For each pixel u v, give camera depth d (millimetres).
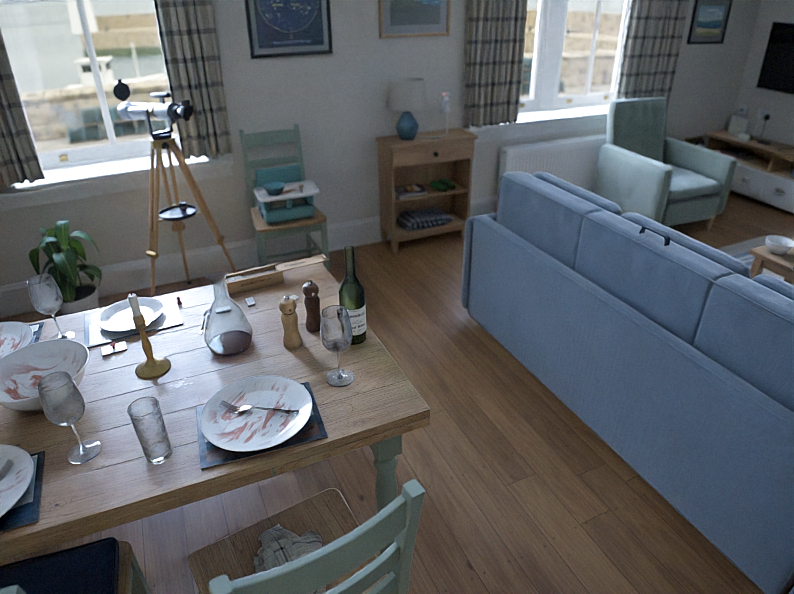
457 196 4038
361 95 3485
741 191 4798
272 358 1523
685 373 1699
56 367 1428
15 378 1370
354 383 1425
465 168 3842
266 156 3410
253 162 3312
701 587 1676
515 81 3772
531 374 2652
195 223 3414
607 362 2034
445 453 2210
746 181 4684
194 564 1288
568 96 4515
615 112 4099
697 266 1757
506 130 4053
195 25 2784
